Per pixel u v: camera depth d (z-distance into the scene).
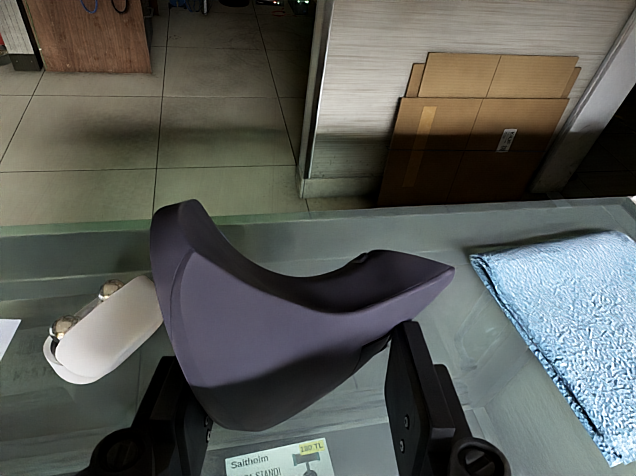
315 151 1.637
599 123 1.751
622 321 0.281
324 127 1.567
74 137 1.905
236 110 2.207
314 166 1.688
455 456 0.093
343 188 1.788
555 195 1.993
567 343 0.262
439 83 1.496
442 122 1.591
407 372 0.112
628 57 1.546
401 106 1.515
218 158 1.913
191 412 0.105
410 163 1.682
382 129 1.621
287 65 2.626
